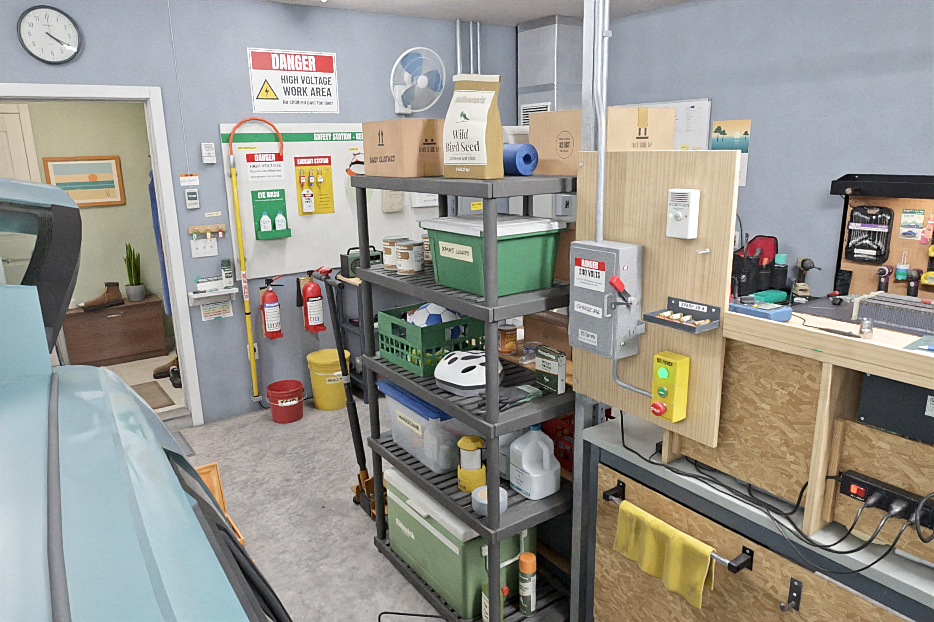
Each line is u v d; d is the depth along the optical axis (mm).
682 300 1732
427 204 4973
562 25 4818
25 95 3490
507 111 5359
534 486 2279
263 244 4390
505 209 5543
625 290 1791
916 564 1420
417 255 2447
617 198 1865
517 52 5255
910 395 1342
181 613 496
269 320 4400
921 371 1277
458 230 2052
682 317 1689
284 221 4367
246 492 3502
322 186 4548
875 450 1437
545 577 2651
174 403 4485
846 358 1395
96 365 5286
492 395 2010
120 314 5251
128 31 3720
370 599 2647
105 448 788
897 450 1399
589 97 1916
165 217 4012
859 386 1527
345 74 4509
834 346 1412
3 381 1059
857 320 3294
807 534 1533
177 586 531
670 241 1736
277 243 4444
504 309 1954
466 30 4991
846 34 3640
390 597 2657
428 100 4919
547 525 2734
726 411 1743
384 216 4874
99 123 5203
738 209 4364
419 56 4442
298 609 2598
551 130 2359
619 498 2052
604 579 2172
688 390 1765
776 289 4230
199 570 575
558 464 2339
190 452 3966
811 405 1544
